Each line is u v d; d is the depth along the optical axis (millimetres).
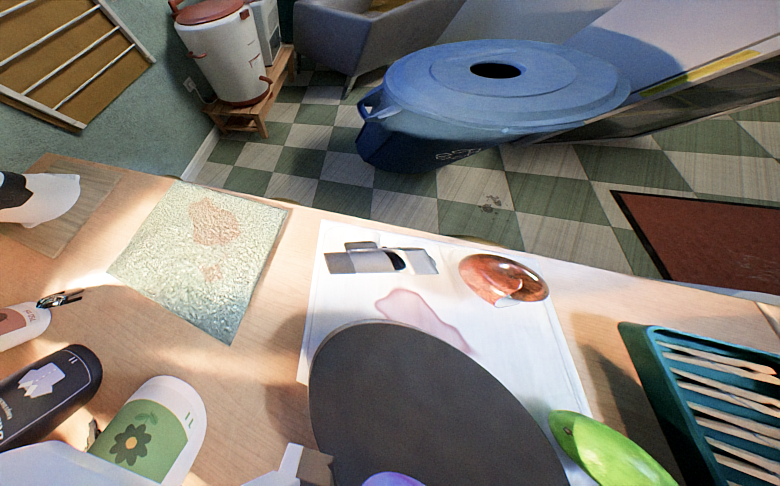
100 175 520
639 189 916
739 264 731
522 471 166
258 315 294
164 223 409
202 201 419
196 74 1228
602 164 1001
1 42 504
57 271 402
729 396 180
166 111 1084
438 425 187
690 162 933
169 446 200
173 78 1069
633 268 783
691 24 599
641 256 797
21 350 334
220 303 309
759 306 211
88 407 276
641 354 200
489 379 195
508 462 169
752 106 740
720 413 177
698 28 590
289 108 1704
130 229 422
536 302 226
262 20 1133
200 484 220
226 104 1272
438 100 620
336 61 1364
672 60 636
